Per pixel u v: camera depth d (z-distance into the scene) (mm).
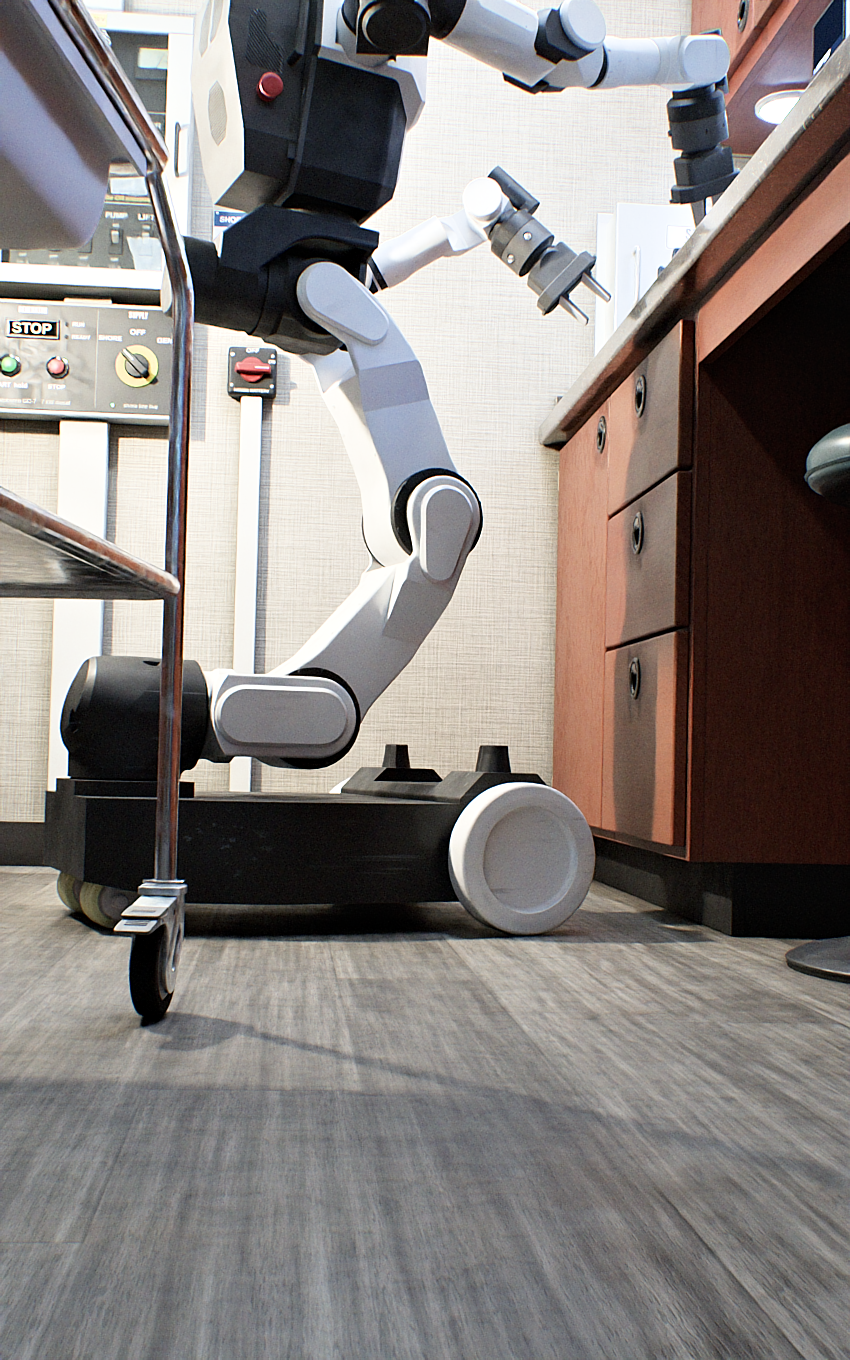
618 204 2976
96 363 2917
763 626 2068
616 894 2644
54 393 2908
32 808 2940
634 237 2976
